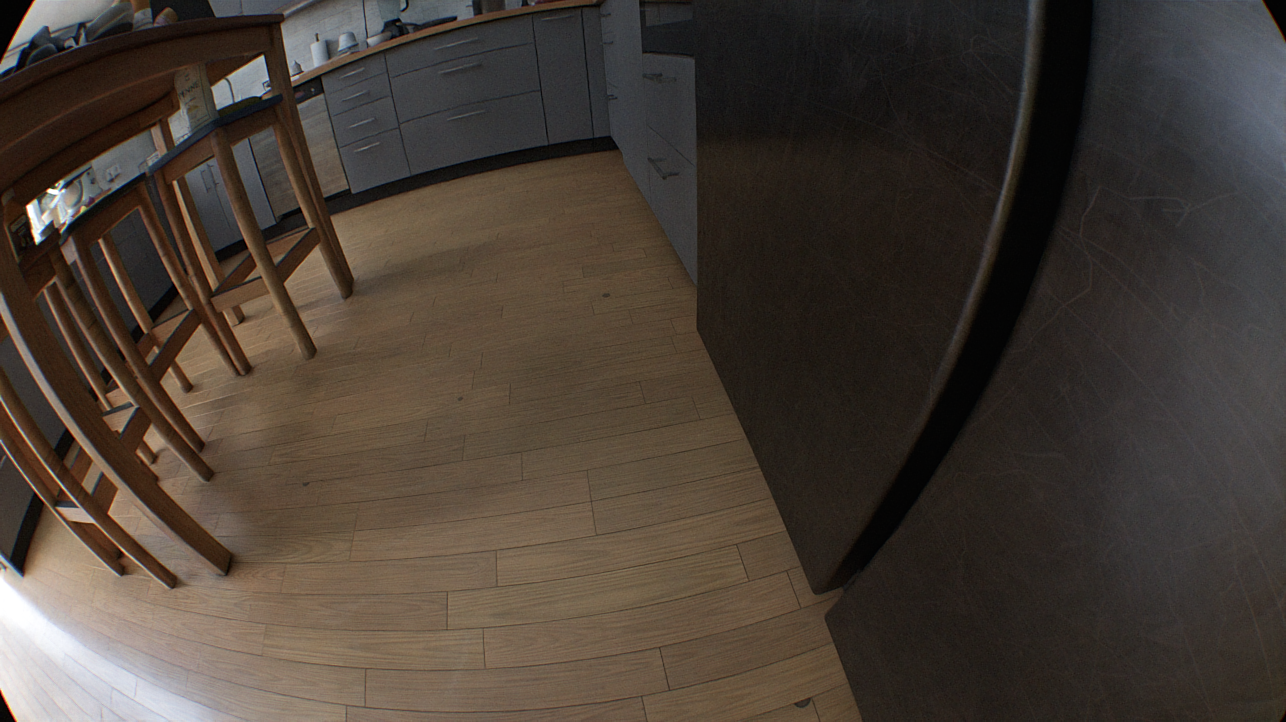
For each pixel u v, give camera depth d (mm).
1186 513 78
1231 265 51
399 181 2174
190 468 697
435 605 587
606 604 596
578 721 466
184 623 460
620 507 719
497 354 1031
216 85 1588
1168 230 80
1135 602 98
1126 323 113
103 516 361
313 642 509
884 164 264
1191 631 58
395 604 582
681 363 972
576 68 1951
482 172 2277
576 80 1996
